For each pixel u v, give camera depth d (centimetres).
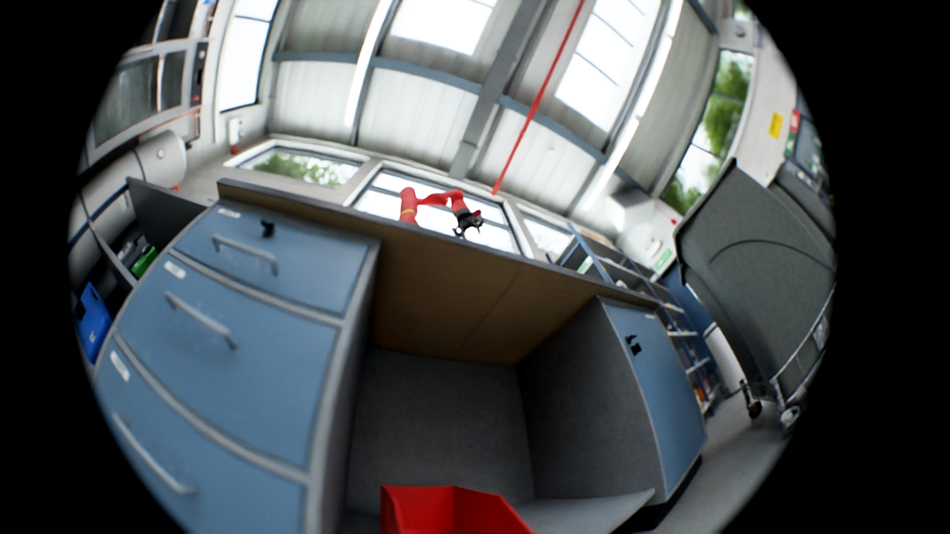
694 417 30.8
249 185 39.0
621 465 29.6
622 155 260.4
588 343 62.8
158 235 40.5
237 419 13.1
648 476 20.1
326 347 27.1
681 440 24.1
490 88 200.6
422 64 196.7
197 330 16.9
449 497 36.5
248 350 20.6
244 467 9.0
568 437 52.6
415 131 253.6
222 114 118.4
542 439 62.7
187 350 13.9
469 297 63.2
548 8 132.0
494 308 67.0
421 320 70.3
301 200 42.4
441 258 53.6
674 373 46.7
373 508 35.1
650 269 202.6
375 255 45.0
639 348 47.1
